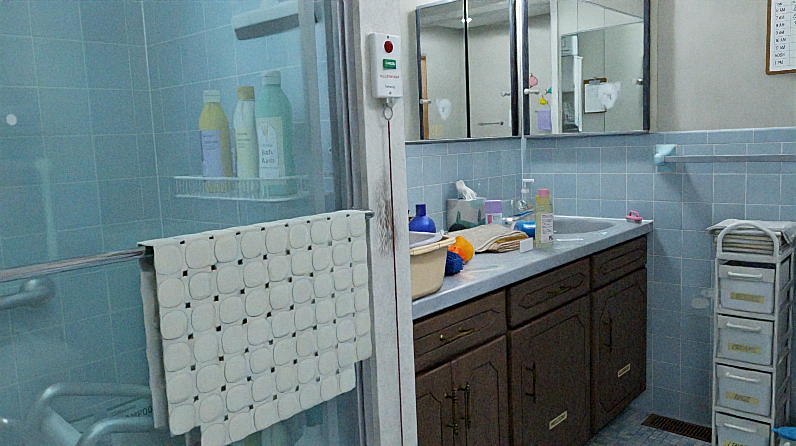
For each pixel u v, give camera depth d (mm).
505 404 1774
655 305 2572
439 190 2447
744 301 2100
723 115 2327
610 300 2285
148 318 835
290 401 966
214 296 908
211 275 854
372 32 1135
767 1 2174
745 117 2280
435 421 1533
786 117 2197
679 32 2392
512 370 1800
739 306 2113
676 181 2460
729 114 2313
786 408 2264
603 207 2668
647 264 2574
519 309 1805
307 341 986
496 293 1715
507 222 2616
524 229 2204
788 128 2194
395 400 1233
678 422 2522
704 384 2483
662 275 2539
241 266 889
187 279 828
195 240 833
